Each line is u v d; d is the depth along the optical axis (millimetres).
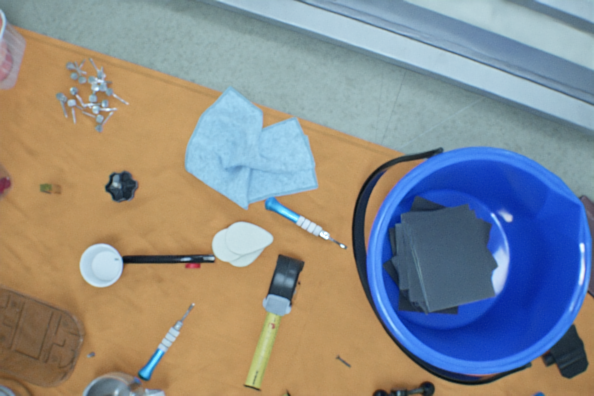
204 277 1155
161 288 1153
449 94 1180
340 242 1159
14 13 1194
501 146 1172
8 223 1162
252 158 1127
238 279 1154
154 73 1182
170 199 1165
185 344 1146
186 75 1183
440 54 1151
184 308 1151
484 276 987
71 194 1166
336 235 1160
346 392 1139
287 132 1170
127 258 1125
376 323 1148
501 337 985
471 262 992
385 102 1179
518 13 1191
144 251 1158
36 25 1192
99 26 1191
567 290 911
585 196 1148
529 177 920
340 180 1167
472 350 957
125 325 1148
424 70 1155
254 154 1125
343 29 1154
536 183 922
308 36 1188
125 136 1174
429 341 971
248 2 1158
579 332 1145
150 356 1144
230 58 1185
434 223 1007
